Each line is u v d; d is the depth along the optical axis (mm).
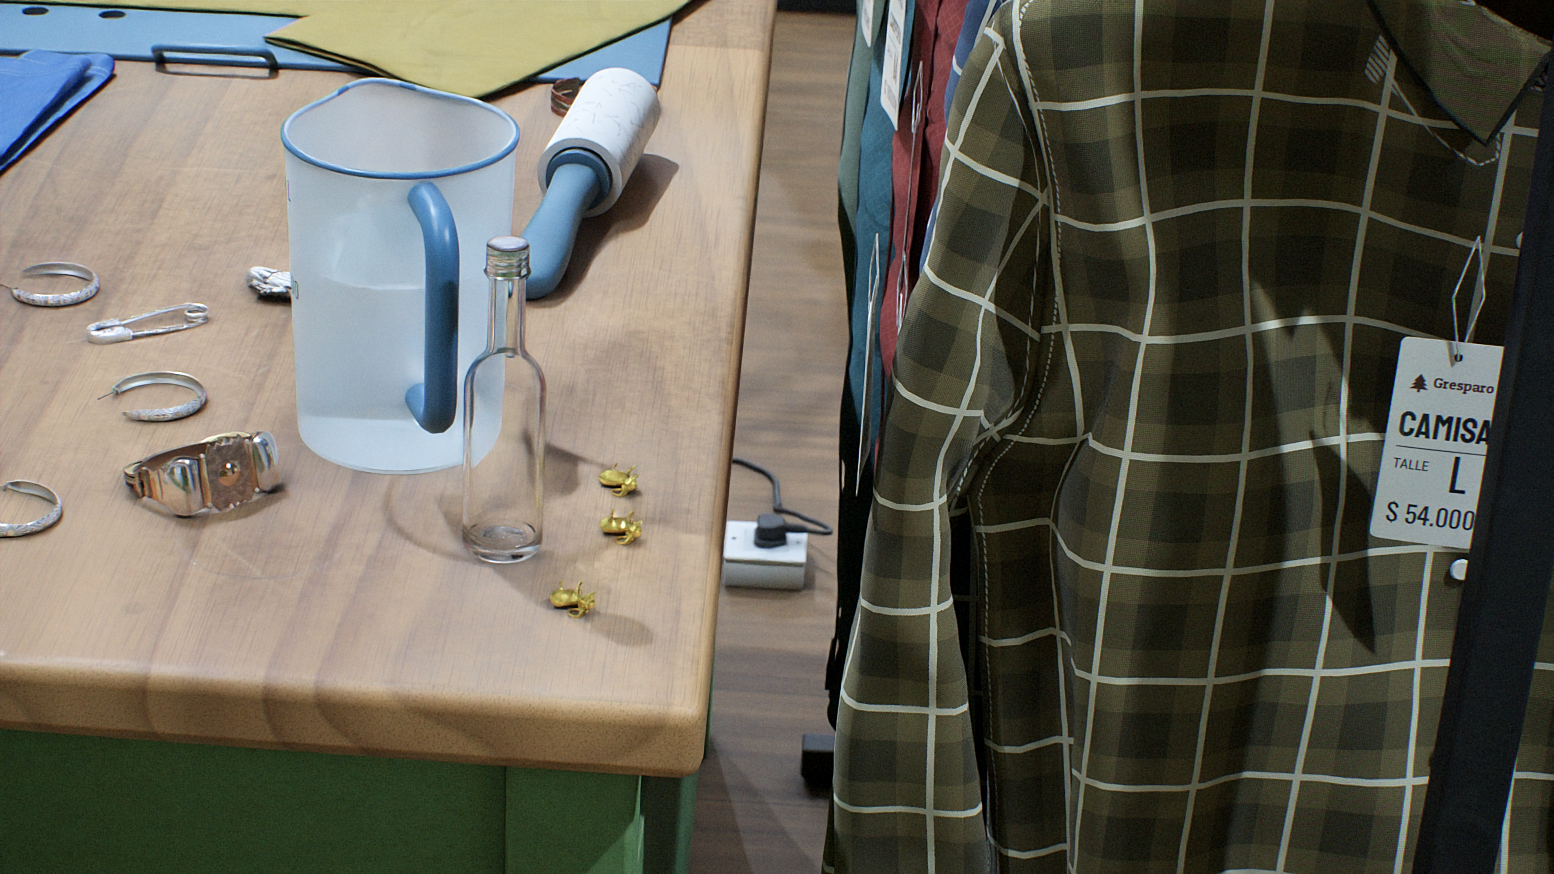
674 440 1477
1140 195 1283
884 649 1385
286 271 1628
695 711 1268
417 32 1936
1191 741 1385
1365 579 1382
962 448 1338
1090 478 1334
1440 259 1303
